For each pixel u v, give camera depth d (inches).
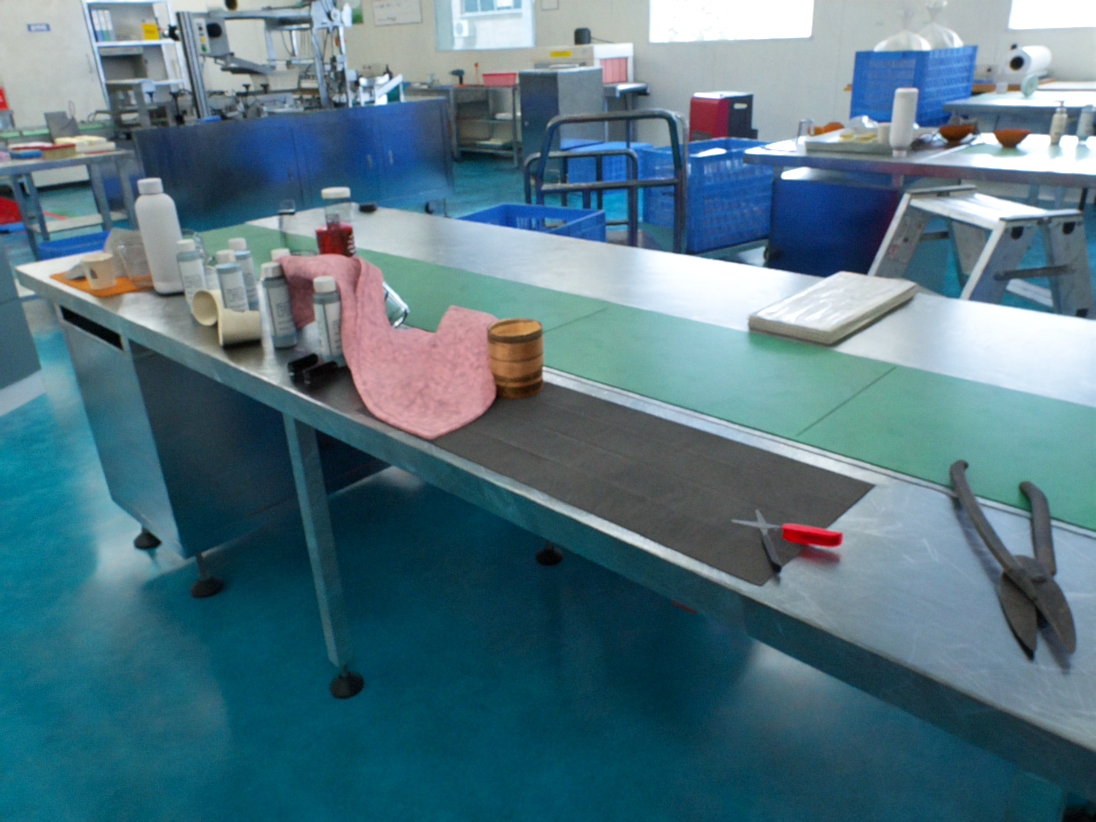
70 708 67.75
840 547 30.46
